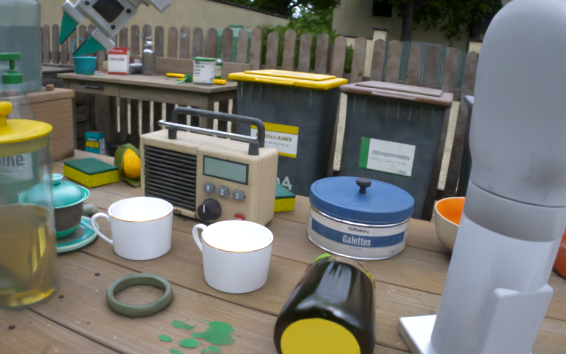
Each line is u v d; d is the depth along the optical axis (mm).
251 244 554
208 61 2277
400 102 1765
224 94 2456
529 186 300
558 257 582
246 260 476
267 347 406
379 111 1813
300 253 604
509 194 310
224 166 622
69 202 538
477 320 344
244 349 400
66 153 950
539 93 280
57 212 531
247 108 2030
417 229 720
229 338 414
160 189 693
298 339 344
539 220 305
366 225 578
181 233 633
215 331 420
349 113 1874
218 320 441
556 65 267
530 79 283
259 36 2667
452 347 366
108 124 3081
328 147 2291
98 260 533
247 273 483
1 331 375
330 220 599
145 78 2540
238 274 480
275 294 498
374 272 566
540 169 291
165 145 663
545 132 283
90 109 3337
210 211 626
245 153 615
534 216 305
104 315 426
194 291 490
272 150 648
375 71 2466
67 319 411
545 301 332
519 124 297
